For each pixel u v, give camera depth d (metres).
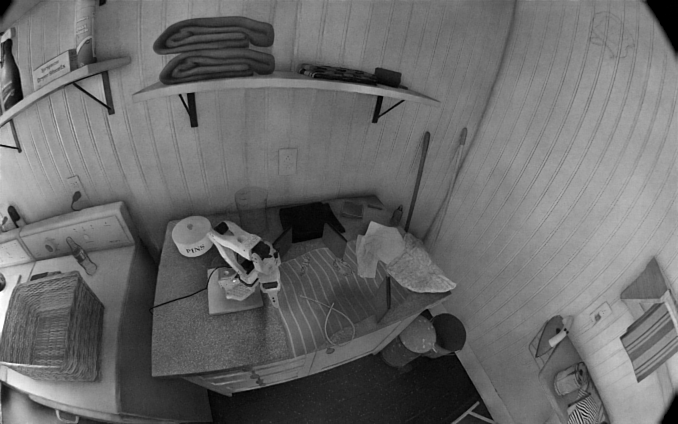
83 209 0.521
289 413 1.001
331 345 0.569
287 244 0.752
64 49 0.203
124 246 0.642
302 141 0.799
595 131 0.442
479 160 1.107
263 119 0.689
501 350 1.014
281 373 0.831
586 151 0.512
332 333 0.576
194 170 0.708
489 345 1.108
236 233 0.493
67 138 0.385
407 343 1.081
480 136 1.062
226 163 0.743
